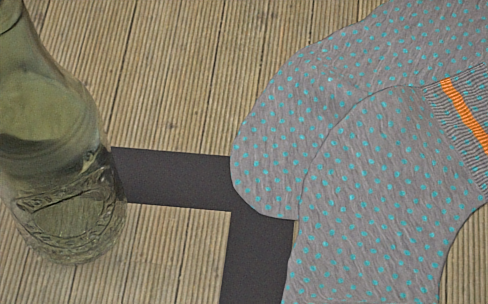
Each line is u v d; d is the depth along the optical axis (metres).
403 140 0.460
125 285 0.443
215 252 0.450
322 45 0.509
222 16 0.525
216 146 0.481
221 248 0.451
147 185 0.470
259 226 0.456
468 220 0.455
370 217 0.455
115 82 0.504
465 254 0.446
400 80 0.496
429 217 0.454
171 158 0.478
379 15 0.519
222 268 0.446
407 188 0.459
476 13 0.518
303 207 0.457
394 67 0.501
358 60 0.504
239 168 0.471
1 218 0.463
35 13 0.530
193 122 0.489
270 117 0.486
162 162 0.477
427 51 0.505
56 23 0.526
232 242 0.452
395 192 0.459
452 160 0.466
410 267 0.440
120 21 0.525
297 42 0.514
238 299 0.437
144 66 0.509
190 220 0.459
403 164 0.458
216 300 0.437
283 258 0.447
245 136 0.481
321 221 0.453
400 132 0.461
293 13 0.525
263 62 0.508
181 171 0.474
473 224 0.454
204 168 0.474
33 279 0.446
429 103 0.482
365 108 0.464
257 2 0.530
